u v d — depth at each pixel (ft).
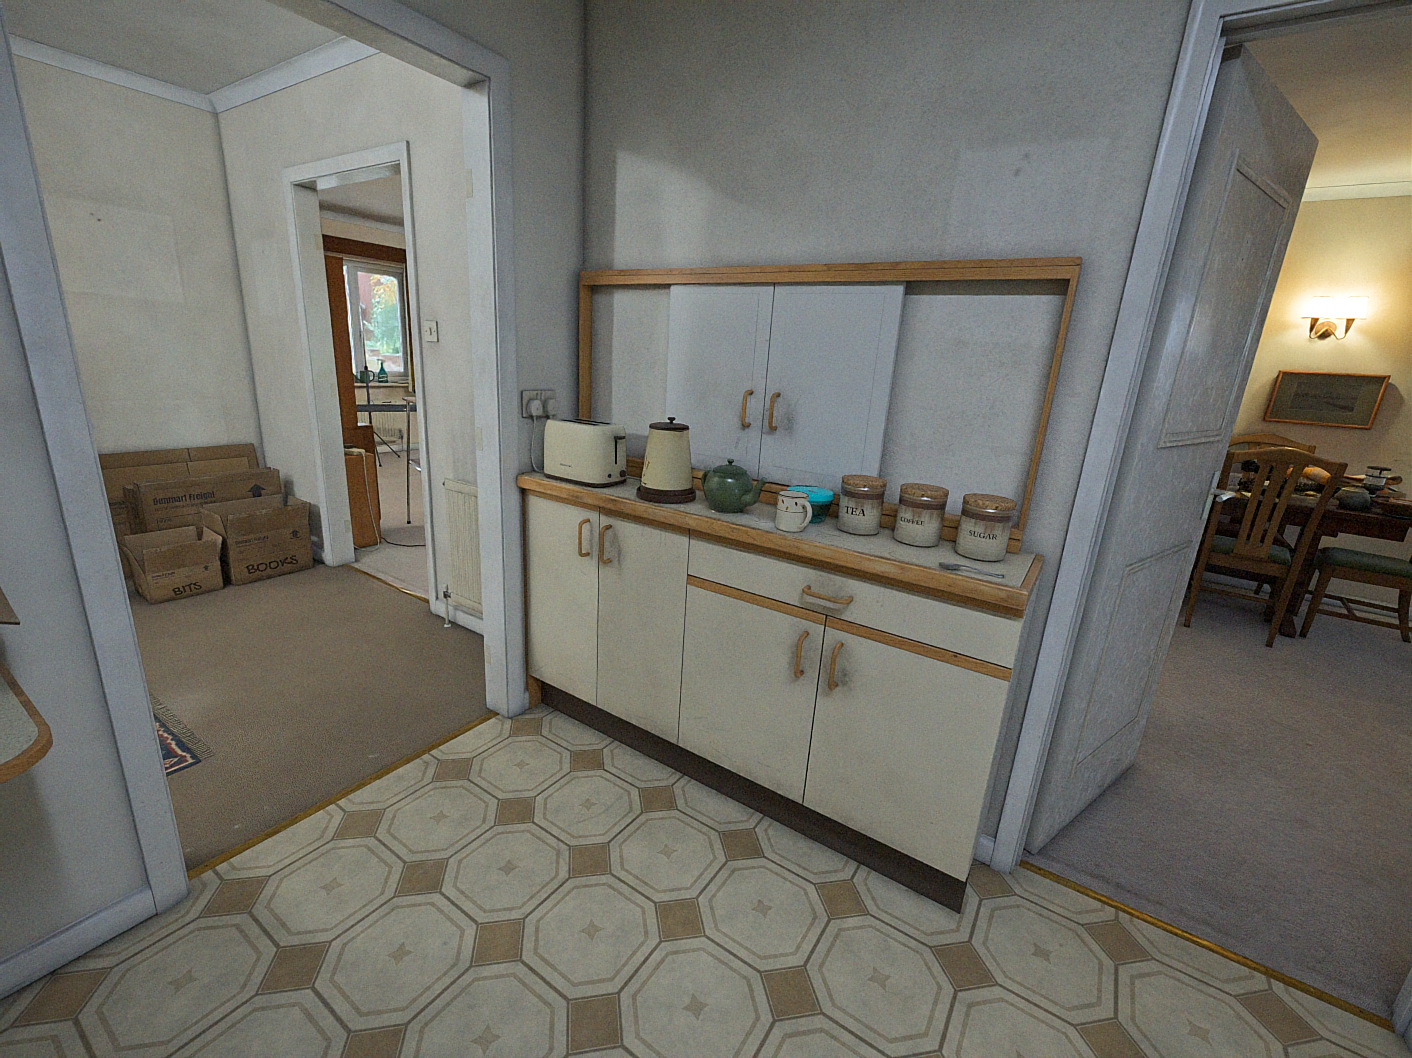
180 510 10.635
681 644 5.991
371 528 13.046
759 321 5.770
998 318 4.764
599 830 5.772
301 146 9.664
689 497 5.905
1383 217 11.655
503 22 5.600
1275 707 8.758
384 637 9.208
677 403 6.472
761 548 5.257
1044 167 4.416
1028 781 5.295
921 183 4.879
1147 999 4.507
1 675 3.356
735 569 5.459
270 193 10.468
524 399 6.620
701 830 5.848
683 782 6.487
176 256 10.882
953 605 4.449
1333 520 10.412
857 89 5.006
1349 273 12.041
